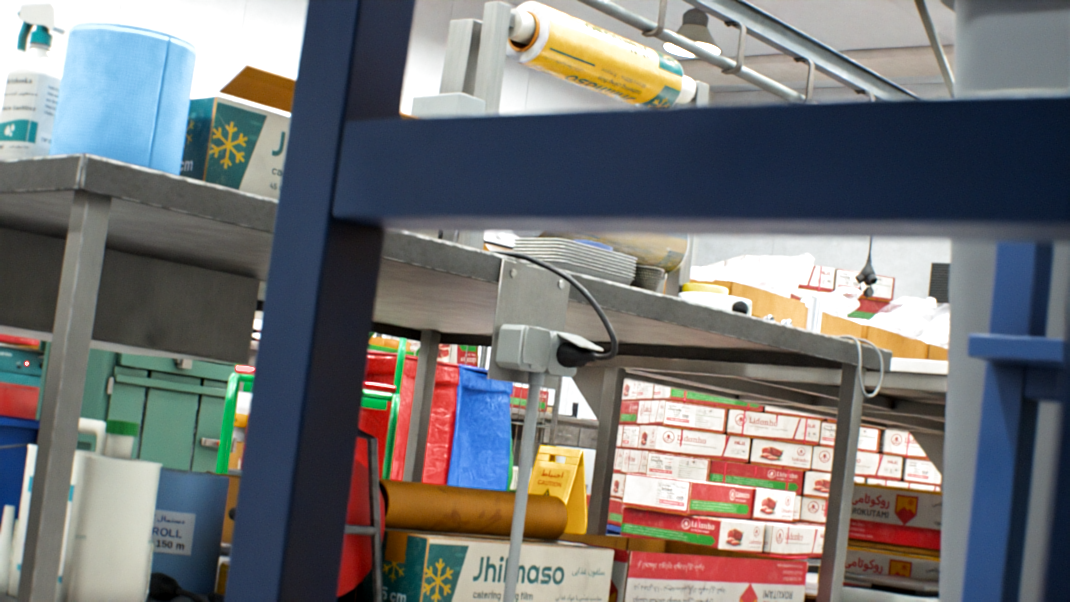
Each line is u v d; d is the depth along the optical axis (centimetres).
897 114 38.5
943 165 37.6
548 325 286.1
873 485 439.5
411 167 48.1
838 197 39.2
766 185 40.5
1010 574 90.3
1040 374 90.3
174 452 633.8
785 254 1476.1
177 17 1069.7
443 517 294.9
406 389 730.9
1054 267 112.4
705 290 370.5
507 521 306.7
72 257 225.8
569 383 1401.9
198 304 352.4
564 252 302.9
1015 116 36.7
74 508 231.4
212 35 1092.9
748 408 1025.0
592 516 435.0
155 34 232.0
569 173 44.4
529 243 307.5
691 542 814.7
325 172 50.4
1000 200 36.6
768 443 1028.4
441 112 329.8
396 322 445.9
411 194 47.9
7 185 233.7
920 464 1048.3
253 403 50.8
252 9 1119.0
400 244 261.9
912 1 1184.6
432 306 378.5
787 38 836.5
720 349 399.5
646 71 361.6
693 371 422.5
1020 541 91.2
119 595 234.3
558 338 280.4
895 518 433.9
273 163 257.7
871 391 489.0
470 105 329.2
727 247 1515.5
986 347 88.9
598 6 711.9
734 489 848.3
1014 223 36.4
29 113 245.0
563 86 1382.4
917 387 383.1
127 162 229.7
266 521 49.6
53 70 247.7
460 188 46.8
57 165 224.7
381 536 278.7
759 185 40.6
